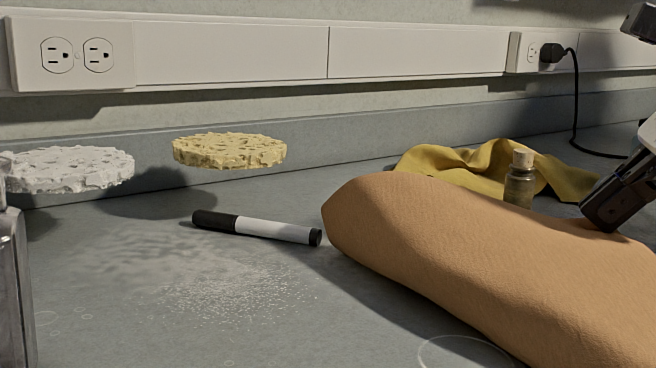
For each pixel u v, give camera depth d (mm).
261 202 692
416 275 441
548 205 732
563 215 697
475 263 417
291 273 509
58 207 644
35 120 631
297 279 498
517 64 1030
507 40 1034
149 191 708
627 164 494
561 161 901
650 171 456
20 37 555
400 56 888
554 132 1221
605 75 1322
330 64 812
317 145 847
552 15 1146
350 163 892
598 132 1243
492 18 1041
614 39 1248
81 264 508
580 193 765
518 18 1085
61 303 442
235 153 579
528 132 1161
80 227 590
